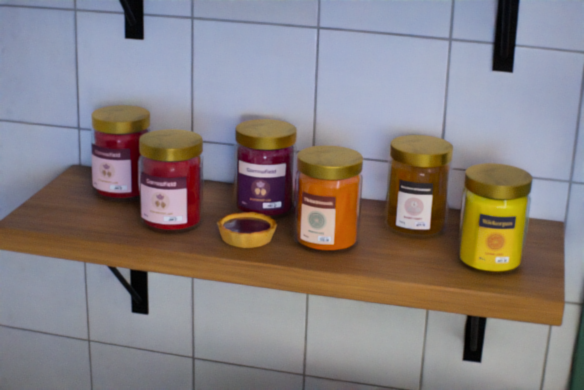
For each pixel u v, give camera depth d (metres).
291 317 1.338
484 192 1.034
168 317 1.383
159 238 1.124
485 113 1.187
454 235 1.156
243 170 1.165
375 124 1.224
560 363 1.270
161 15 1.243
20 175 1.365
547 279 1.055
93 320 1.414
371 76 1.205
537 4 1.131
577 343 1.241
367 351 1.329
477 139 1.200
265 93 1.244
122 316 1.400
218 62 1.244
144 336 1.403
